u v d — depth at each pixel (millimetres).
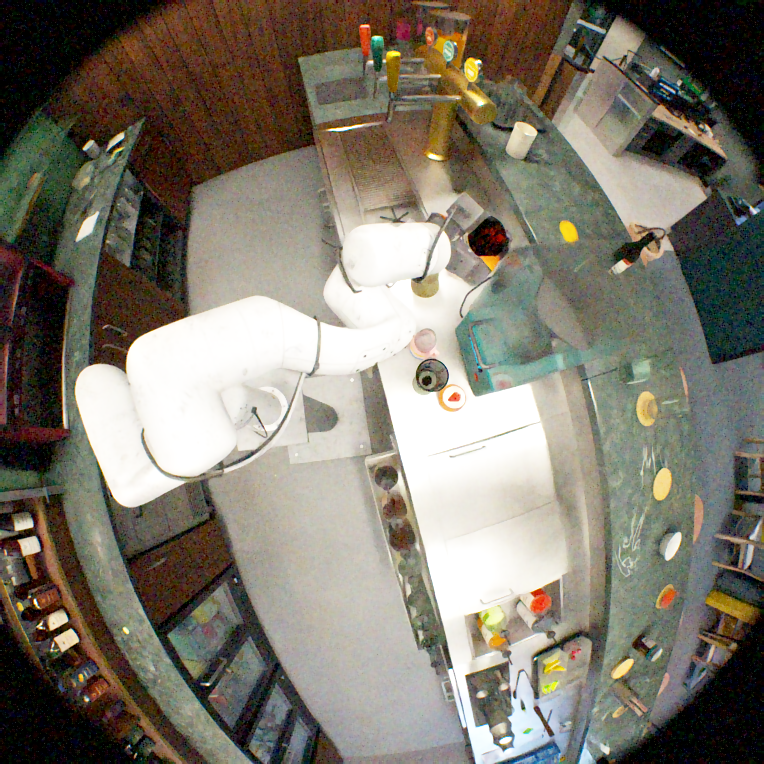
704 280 1619
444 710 1439
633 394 662
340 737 1387
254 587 1603
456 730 1389
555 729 635
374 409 1742
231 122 1505
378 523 1661
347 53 1114
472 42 1099
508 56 1193
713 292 1548
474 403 843
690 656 1297
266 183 1960
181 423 218
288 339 295
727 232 1156
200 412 232
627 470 637
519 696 694
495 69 1348
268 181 1962
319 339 298
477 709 685
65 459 800
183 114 1236
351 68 1076
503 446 822
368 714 1442
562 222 727
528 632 768
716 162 1637
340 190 936
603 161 2044
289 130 1782
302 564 1628
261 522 1661
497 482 810
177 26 545
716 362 1698
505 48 1116
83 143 930
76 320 874
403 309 360
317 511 1671
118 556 756
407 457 826
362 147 968
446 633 753
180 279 1746
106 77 596
